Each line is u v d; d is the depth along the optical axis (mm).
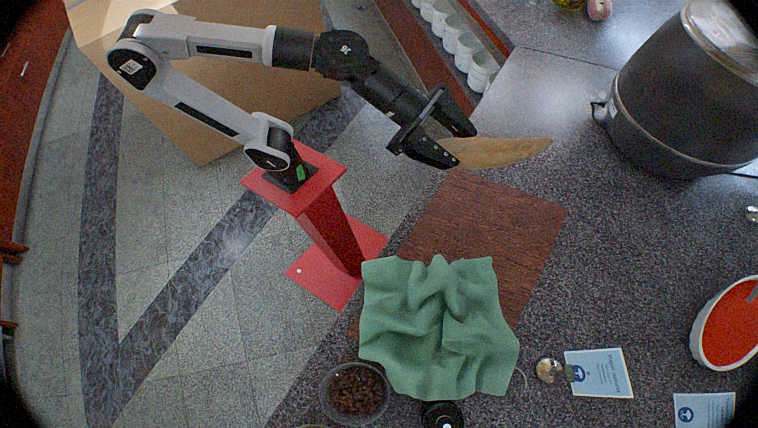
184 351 1490
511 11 1048
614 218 722
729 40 473
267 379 1425
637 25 1003
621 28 997
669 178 757
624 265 676
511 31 1003
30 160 2006
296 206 745
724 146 556
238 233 1735
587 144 809
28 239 1792
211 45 413
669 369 582
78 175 1969
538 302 656
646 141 648
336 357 633
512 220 730
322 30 1646
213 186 1869
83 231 1793
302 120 2038
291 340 1493
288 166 663
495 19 1032
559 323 636
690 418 447
